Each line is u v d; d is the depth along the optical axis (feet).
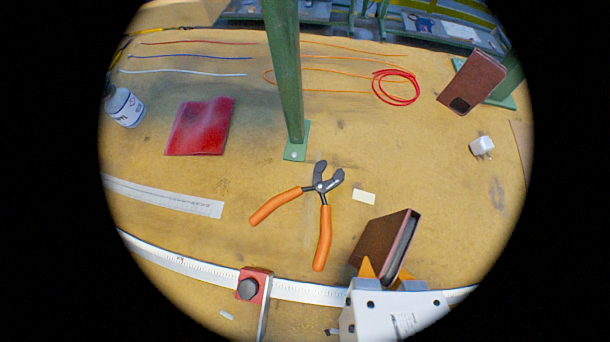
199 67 1.617
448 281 0.903
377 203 1.111
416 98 1.472
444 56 1.770
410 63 1.692
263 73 1.570
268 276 0.794
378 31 6.623
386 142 1.303
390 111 1.427
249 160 1.220
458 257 0.962
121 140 1.261
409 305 0.399
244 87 1.508
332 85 1.536
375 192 1.141
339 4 6.509
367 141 1.303
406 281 0.494
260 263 0.950
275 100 1.452
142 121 1.344
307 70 1.610
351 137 1.315
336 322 0.826
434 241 1.009
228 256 0.958
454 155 1.266
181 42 1.799
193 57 1.680
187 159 1.211
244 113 1.390
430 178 1.187
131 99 1.220
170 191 1.107
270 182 1.157
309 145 1.280
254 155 1.237
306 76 1.577
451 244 0.998
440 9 6.687
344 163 1.225
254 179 1.163
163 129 1.314
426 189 1.153
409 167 1.220
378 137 1.320
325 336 0.792
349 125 1.361
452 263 0.948
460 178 1.187
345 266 0.954
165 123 1.338
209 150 1.183
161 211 1.047
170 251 0.929
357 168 1.211
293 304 0.864
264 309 0.737
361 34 6.492
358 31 6.573
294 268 0.945
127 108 1.194
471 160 1.249
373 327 0.343
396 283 0.527
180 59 1.673
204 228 1.019
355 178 1.180
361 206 1.102
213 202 1.086
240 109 1.407
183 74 1.577
